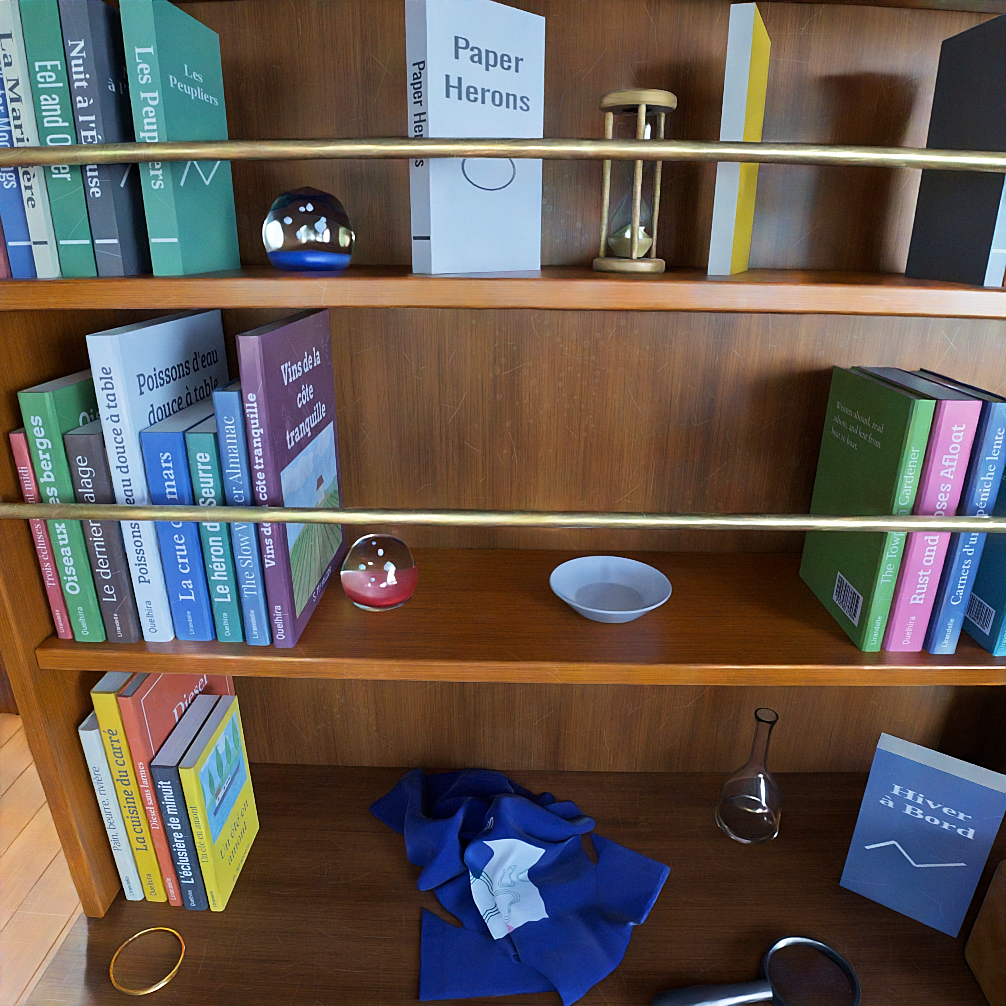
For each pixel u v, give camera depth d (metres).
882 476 0.537
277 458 0.523
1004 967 0.549
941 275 0.523
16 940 1.438
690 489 0.725
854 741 0.834
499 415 0.702
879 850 0.659
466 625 0.603
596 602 0.626
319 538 0.640
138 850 0.648
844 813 0.787
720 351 0.675
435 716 0.831
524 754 0.848
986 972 0.572
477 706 0.825
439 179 0.468
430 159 0.459
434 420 0.705
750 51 0.460
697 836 0.759
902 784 0.628
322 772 0.849
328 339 0.660
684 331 0.669
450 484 0.728
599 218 0.635
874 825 0.656
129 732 0.594
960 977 0.599
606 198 0.534
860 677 0.550
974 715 0.818
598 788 0.828
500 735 0.839
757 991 0.580
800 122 0.602
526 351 0.679
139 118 0.452
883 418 0.536
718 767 0.850
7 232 0.478
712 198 0.626
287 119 0.610
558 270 0.551
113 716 0.593
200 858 0.640
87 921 0.648
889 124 0.601
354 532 0.750
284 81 0.600
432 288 0.453
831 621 0.611
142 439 0.516
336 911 0.669
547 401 0.696
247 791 0.732
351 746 0.850
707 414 0.697
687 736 0.835
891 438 0.524
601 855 0.730
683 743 0.838
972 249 0.485
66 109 0.449
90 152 0.414
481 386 0.692
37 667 0.564
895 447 0.518
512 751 0.847
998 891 0.566
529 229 0.537
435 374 0.688
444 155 0.414
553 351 0.678
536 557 0.732
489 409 0.700
